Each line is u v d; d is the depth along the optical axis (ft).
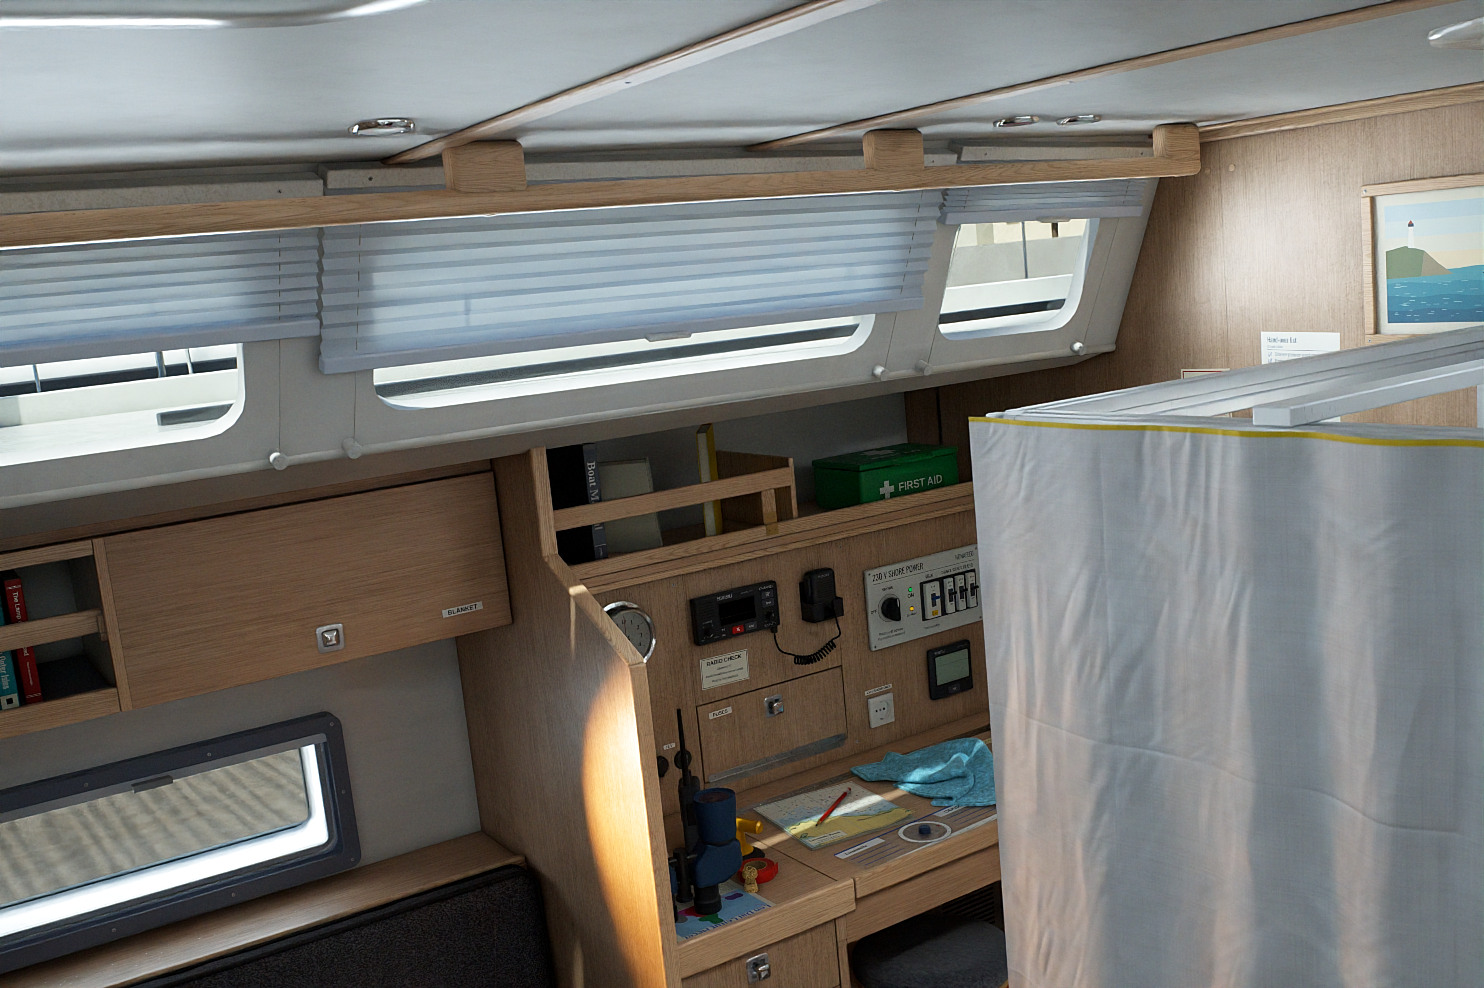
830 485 9.380
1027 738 4.392
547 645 6.987
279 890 7.660
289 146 4.554
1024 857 4.519
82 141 3.913
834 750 9.152
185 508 6.391
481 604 7.187
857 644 9.181
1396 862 3.327
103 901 7.333
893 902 7.494
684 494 8.257
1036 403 9.147
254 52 2.894
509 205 5.009
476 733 8.074
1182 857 3.961
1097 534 3.981
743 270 6.460
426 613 7.031
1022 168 6.472
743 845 7.728
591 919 7.112
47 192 4.544
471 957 7.342
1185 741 3.886
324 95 3.568
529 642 7.176
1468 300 6.577
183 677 6.410
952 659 9.575
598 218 5.867
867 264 6.920
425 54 3.133
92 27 2.311
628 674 6.274
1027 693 4.355
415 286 5.553
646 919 6.555
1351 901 3.502
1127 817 4.073
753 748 8.794
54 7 2.176
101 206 4.663
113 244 4.780
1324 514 3.405
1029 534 4.223
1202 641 3.778
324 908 7.368
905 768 8.754
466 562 7.125
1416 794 3.276
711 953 6.767
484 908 7.381
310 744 7.594
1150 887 4.063
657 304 6.275
